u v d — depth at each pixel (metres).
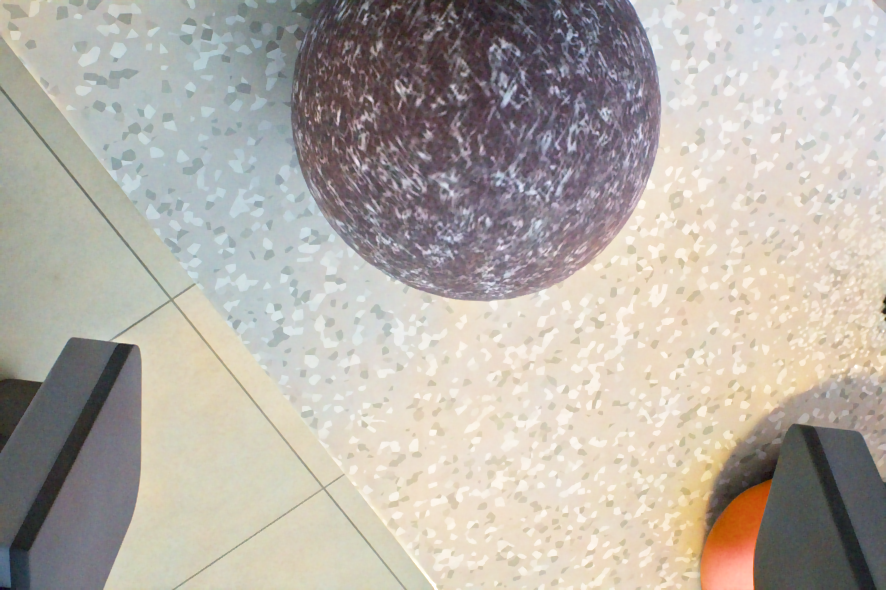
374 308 0.300
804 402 0.363
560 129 0.215
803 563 0.131
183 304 1.313
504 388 0.324
